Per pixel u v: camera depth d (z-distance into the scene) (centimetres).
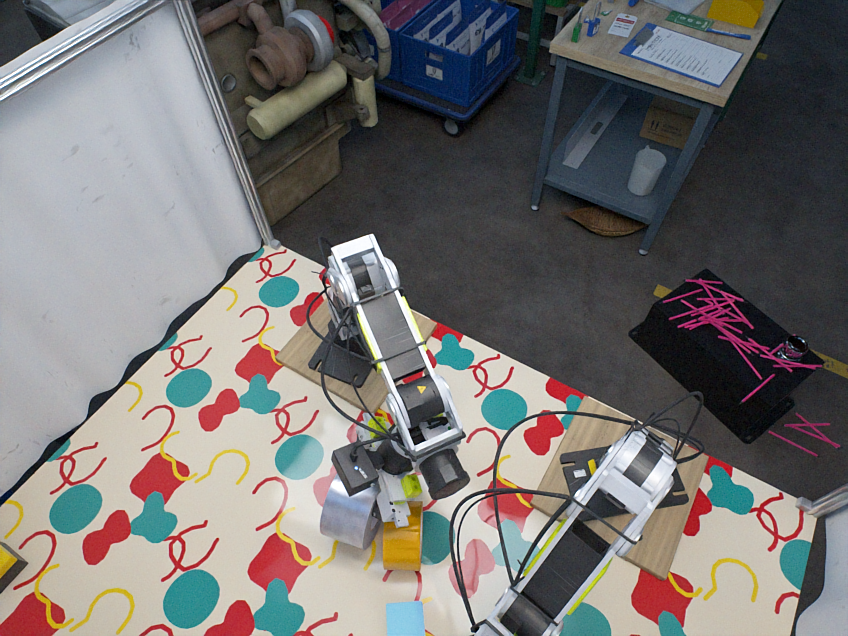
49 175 88.5
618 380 206.4
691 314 191.1
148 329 120.9
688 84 175.6
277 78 183.3
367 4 208.8
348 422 114.3
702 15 198.1
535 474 107.9
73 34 83.0
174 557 100.2
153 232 112.1
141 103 96.9
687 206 255.1
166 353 123.9
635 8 201.2
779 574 97.5
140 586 97.6
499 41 263.5
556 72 199.2
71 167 91.4
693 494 103.6
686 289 199.0
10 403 100.4
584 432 110.6
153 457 110.6
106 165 97.0
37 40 339.1
